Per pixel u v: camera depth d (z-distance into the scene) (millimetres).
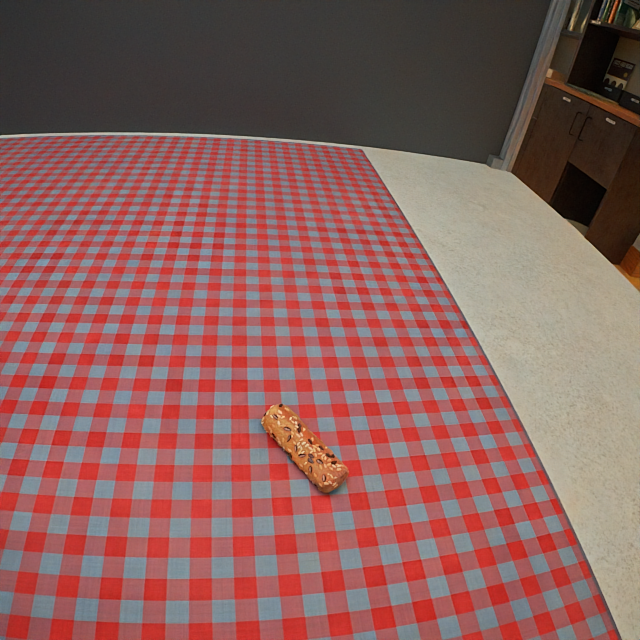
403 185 764
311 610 231
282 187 677
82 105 757
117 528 250
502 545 276
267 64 767
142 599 220
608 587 253
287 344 406
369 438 337
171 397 339
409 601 241
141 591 223
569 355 456
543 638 225
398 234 608
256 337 407
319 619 227
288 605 232
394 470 317
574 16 2245
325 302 463
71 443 290
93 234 504
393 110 862
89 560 230
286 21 715
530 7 725
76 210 545
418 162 885
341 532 274
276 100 819
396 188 747
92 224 522
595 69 2274
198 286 454
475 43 775
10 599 199
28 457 274
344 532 274
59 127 777
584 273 620
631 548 278
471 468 326
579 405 396
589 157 2071
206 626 215
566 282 586
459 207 728
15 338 356
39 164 653
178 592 227
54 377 332
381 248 570
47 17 629
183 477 288
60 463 276
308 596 238
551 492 314
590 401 402
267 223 578
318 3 699
